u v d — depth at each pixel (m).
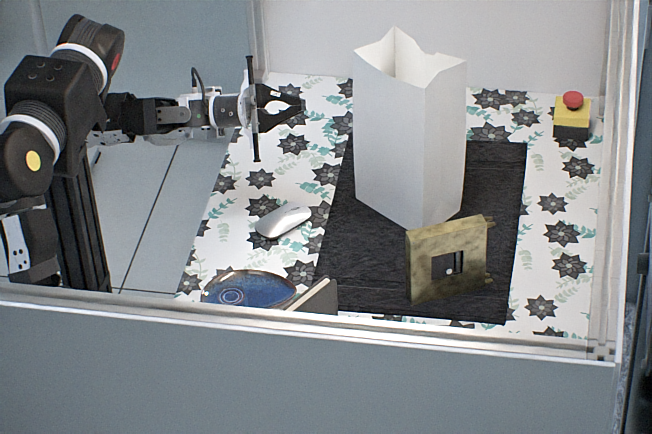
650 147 3.372
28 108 2.335
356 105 2.717
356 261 2.743
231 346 1.645
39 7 3.639
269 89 2.575
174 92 4.134
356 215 2.836
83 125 2.410
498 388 1.616
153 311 1.651
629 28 2.015
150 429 1.764
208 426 1.741
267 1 3.071
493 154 2.954
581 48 3.014
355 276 2.714
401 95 2.600
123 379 1.713
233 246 2.790
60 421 1.784
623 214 1.741
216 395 1.703
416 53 2.685
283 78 3.169
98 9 3.993
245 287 2.699
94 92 2.431
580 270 2.709
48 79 2.352
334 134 3.024
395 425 1.684
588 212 2.824
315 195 2.888
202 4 3.927
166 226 3.961
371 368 1.629
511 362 1.587
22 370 1.735
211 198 2.893
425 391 1.639
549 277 2.699
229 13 3.931
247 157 2.980
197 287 2.713
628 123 1.866
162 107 2.612
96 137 2.681
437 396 1.641
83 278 2.628
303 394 1.676
